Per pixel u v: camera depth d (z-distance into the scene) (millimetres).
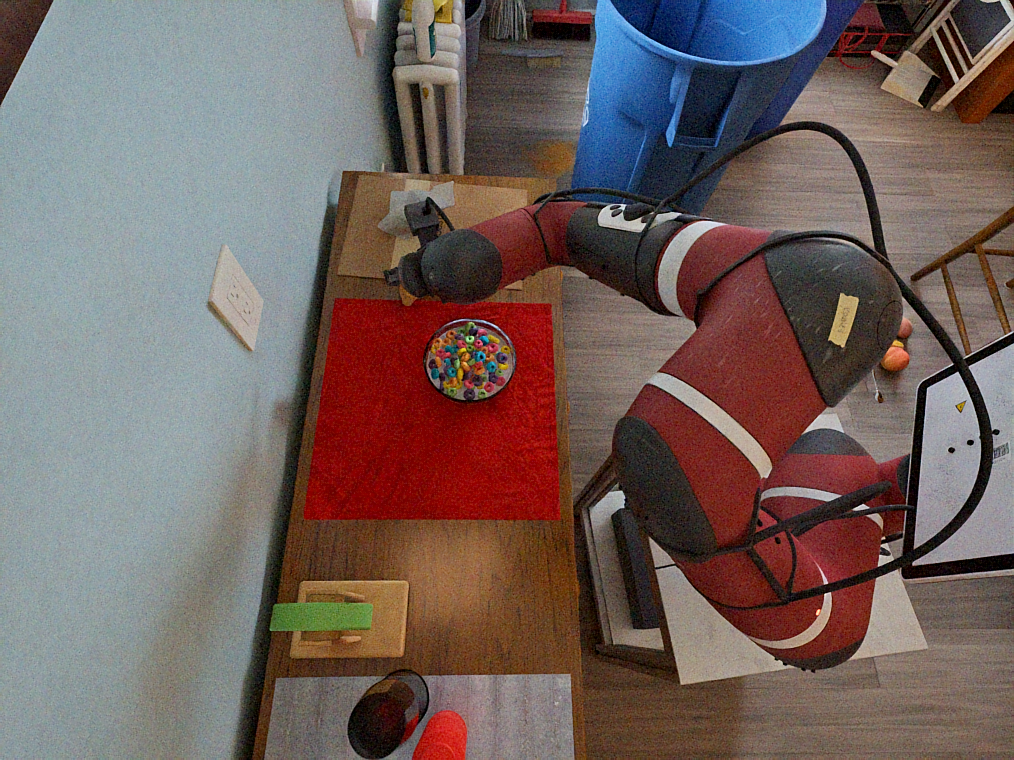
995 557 489
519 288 996
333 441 865
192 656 596
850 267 353
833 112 2462
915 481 626
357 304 967
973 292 2101
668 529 386
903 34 2524
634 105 1565
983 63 2282
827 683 1529
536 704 735
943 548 550
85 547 431
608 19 1476
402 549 806
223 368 654
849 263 355
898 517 658
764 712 1492
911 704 1521
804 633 520
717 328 379
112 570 463
